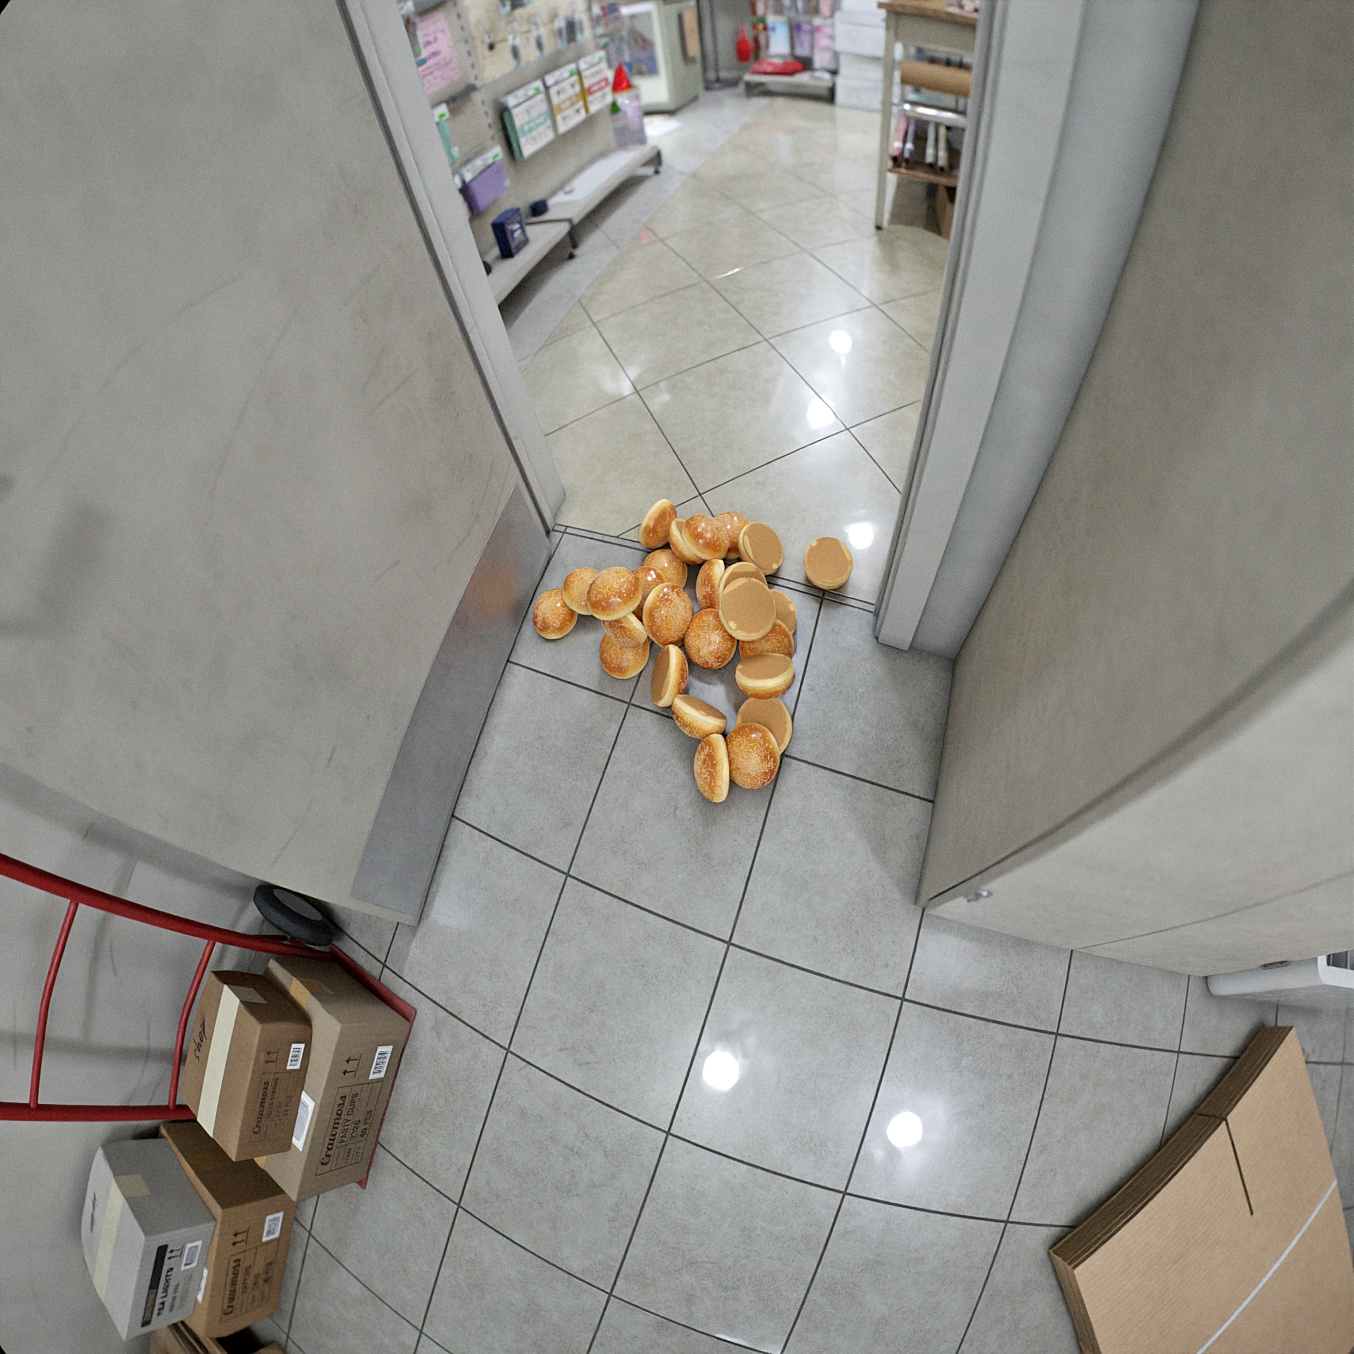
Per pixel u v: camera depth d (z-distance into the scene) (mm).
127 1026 561
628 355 1628
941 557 862
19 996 347
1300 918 345
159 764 423
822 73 2768
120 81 161
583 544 1320
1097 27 222
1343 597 133
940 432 672
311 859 688
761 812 1019
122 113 180
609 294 1822
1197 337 262
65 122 133
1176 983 755
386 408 701
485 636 1099
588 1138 803
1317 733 172
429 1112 828
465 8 1133
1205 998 725
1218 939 485
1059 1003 797
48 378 219
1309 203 119
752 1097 815
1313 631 155
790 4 2445
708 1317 642
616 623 1045
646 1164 778
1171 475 309
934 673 1090
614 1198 754
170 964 679
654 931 951
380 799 844
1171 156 257
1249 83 134
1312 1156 435
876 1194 713
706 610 1113
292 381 522
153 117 212
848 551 1163
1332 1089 530
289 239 441
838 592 1190
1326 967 447
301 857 667
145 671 396
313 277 498
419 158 616
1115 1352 409
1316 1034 601
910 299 1653
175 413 374
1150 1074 697
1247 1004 690
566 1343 624
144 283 286
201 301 361
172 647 430
